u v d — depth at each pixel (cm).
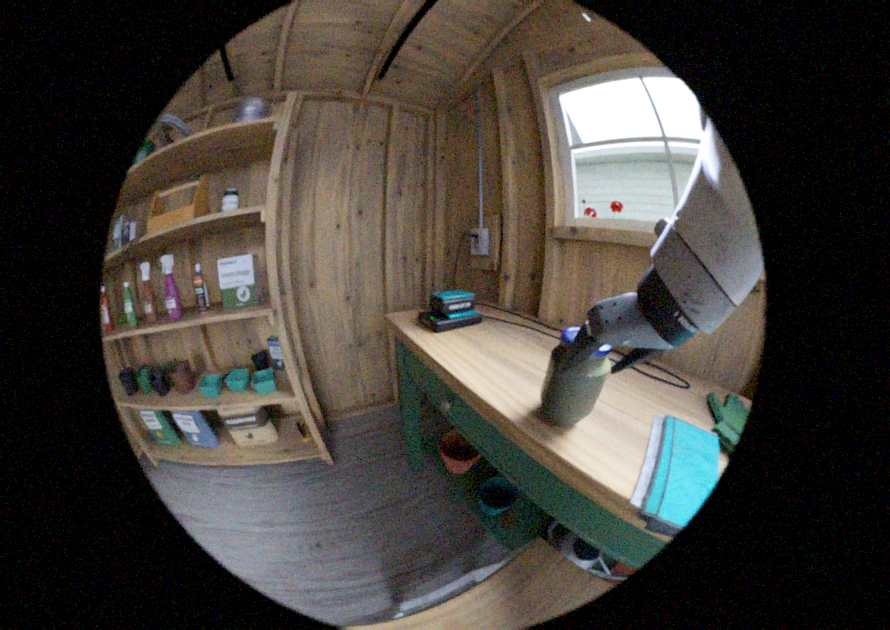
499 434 29.9
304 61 39.4
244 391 60.9
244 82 30.3
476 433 35.7
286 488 58.1
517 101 56.1
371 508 60.8
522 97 53.2
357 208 101.9
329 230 97.4
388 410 132.2
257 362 73.7
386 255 111.2
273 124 39.4
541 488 21.1
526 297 77.9
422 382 55.6
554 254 58.3
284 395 66.1
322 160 83.4
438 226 118.8
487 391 30.0
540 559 10.4
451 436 76.9
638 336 9.5
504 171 68.1
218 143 32.3
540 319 64.4
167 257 31.6
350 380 123.3
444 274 128.6
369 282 116.4
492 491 56.5
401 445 102.5
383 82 71.5
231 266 51.8
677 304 6.2
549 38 22.7
